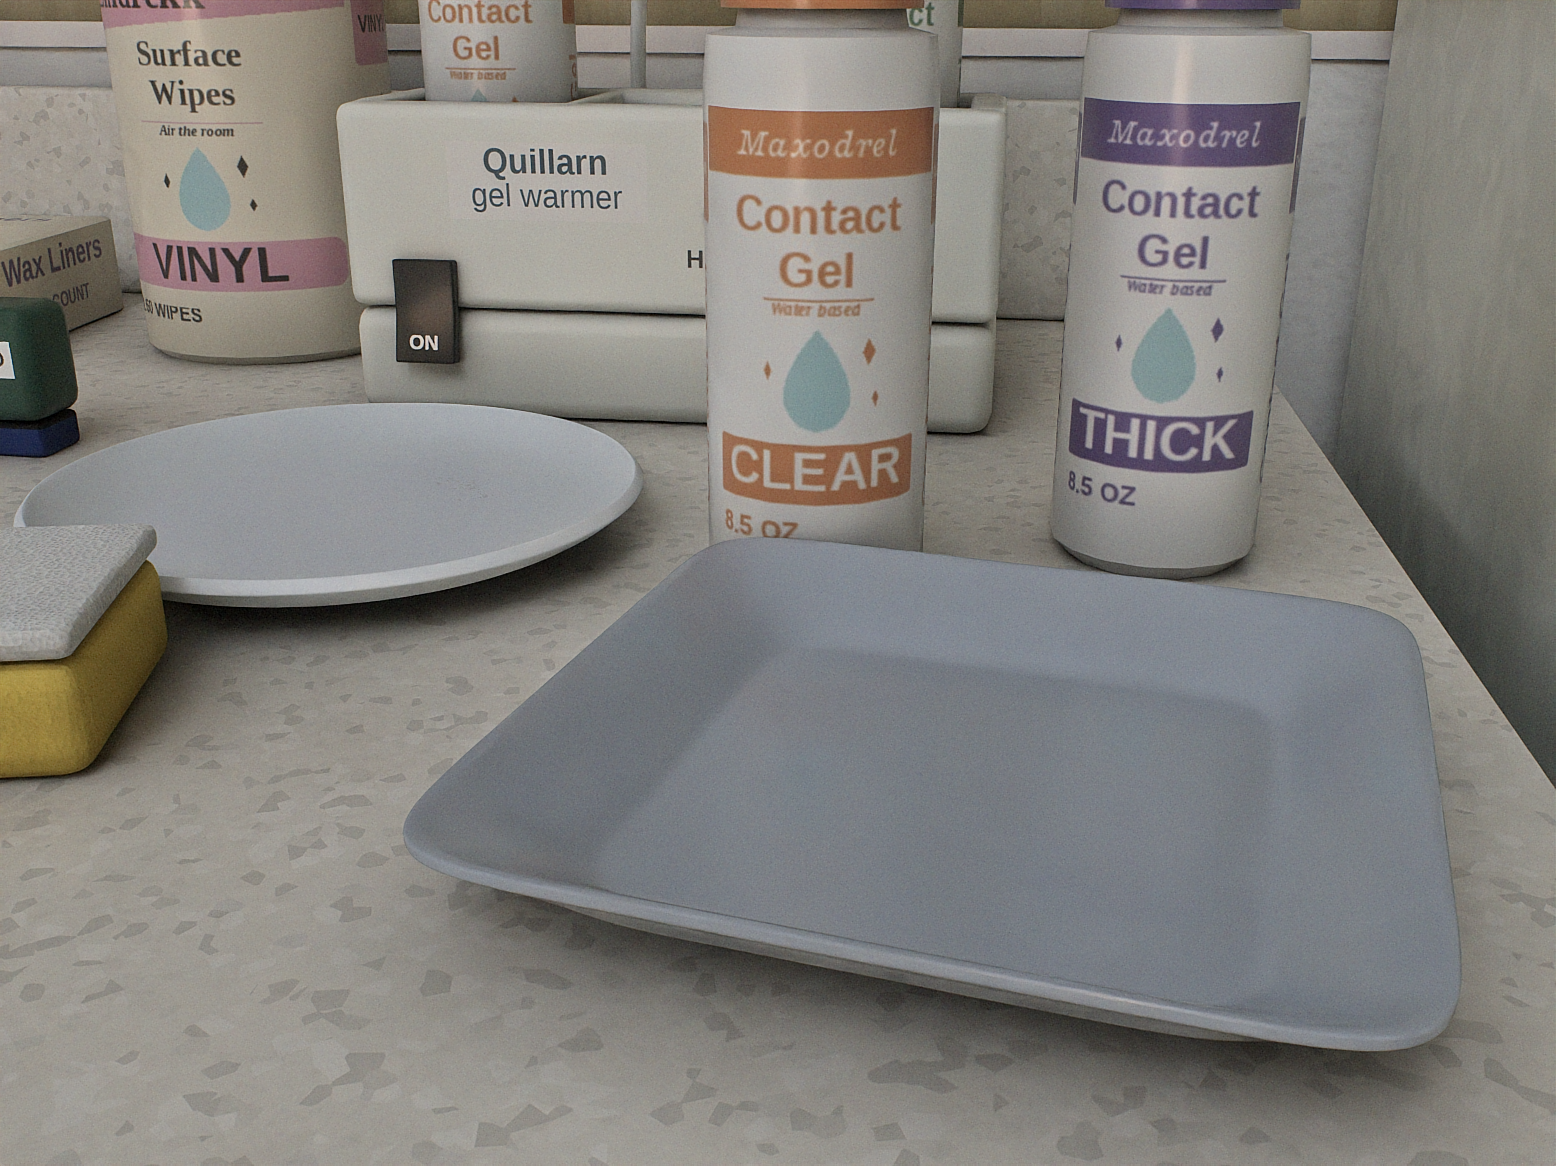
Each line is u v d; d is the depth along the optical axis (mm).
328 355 650
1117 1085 222
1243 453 401
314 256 632
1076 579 350
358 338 655
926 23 521
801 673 338
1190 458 396
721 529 388
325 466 482
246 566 398
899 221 353
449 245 540
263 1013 237
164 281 635
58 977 245
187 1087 221
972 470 505
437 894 268
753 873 262
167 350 649
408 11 763
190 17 590
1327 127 719
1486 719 334
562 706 290
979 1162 207
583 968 248
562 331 546
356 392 599
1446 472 552
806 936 216
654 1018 236
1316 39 704
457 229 538
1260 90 365
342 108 529
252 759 314
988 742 307
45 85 792
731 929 219
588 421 560
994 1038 232
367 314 556
